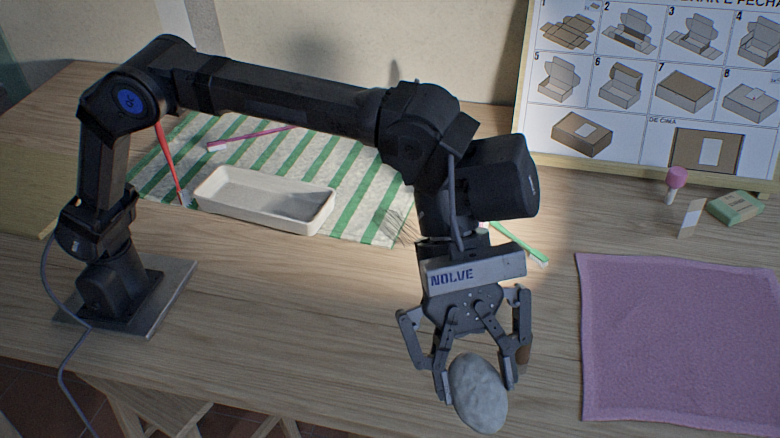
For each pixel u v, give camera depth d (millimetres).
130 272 857
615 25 1037
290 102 568
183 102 605
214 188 1073
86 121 649
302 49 1318
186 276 921
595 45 1051
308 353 829
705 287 893
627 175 1075
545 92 1085
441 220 591
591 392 769
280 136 1205
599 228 997
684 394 766
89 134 675
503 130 1210
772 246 957
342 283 922
